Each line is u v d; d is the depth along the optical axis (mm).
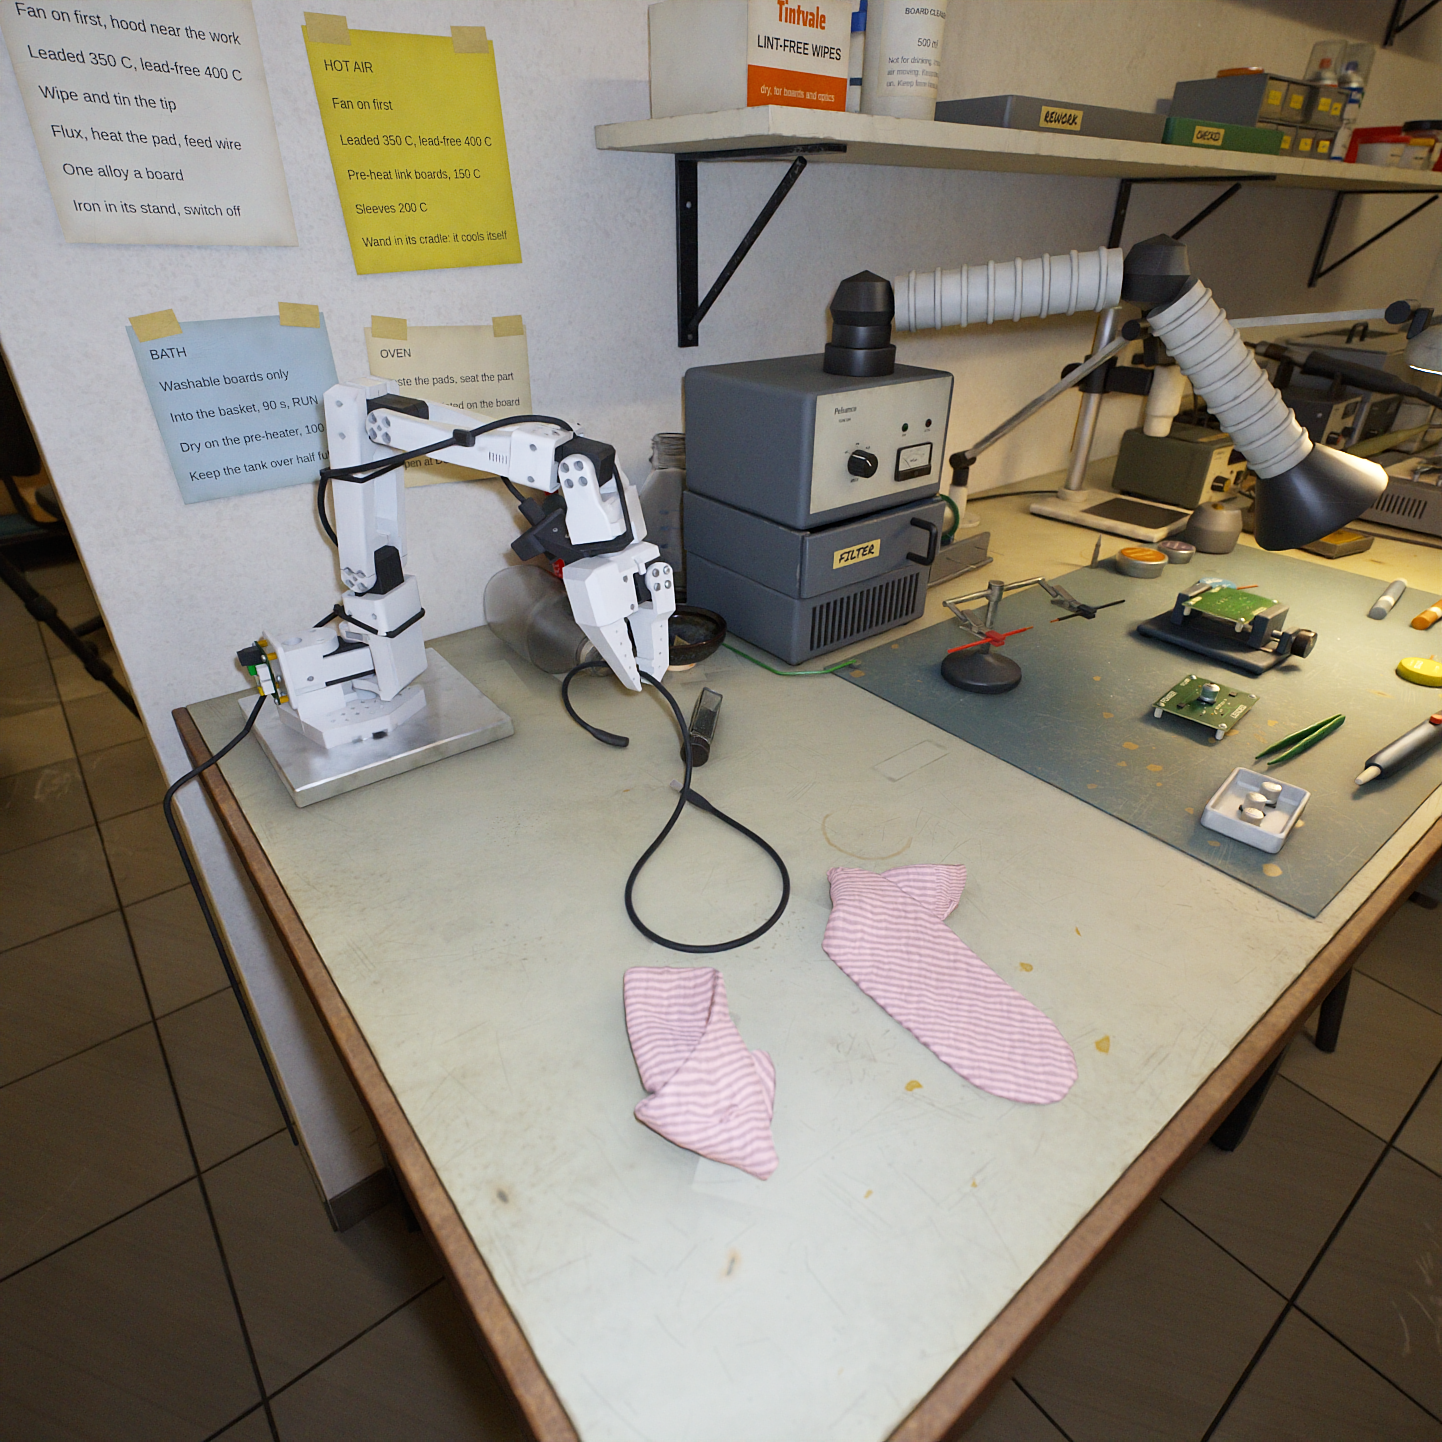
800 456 715
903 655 844
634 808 627
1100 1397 979
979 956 504
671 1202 377
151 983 1491
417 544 829
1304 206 1656
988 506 1286
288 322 689
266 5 606
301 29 623
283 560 759
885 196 1015
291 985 937
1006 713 747
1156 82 1238
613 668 621
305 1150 1154
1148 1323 1044
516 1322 338
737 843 593
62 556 3315
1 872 1737
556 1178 386
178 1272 1086
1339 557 1104
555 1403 313
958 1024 455
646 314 883
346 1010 467
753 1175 380
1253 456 734
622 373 893
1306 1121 1280
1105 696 775
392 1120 410
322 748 662
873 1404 314
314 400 723
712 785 653
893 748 700
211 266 645
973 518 1218
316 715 676
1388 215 1910
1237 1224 1148
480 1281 349
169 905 1658
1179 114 1239
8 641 2662
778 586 788
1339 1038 1411
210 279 648
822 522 756
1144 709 755
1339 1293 1076
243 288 663
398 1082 428
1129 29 1160
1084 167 998
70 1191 1174
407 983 483
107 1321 1038
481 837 596
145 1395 973
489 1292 345
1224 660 827
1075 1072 431
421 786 649
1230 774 640
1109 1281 1085
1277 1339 1031
